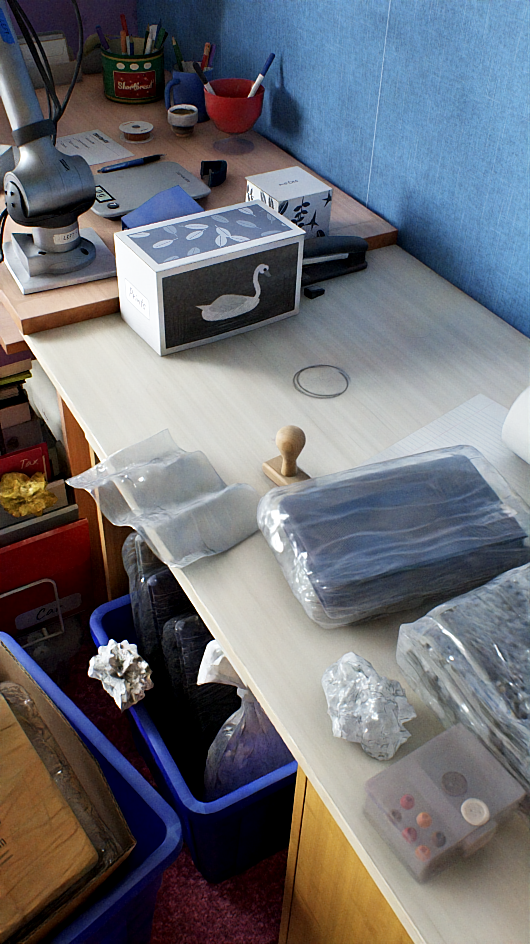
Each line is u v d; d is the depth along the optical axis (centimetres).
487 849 66.4
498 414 107.9
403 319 124.1
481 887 64.3
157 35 178.2
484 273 127.7
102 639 131.5
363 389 111.0
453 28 118.4
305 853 103.8
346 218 142.5
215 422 104.9
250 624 82.0
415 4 123.4
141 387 109.7
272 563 87.9
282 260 116.5
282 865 139.1
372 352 117.5
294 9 149.4
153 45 182.1
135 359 114.4
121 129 163.6
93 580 159.7
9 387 150.7
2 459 135.8
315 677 77.7
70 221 122.2
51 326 118.9
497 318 125.2
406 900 63.4
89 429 103.1
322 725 74.1
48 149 118.0
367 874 88.0
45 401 184.7
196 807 112.0
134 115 174.7
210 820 112.4
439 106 125.4
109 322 121.0
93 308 120.5
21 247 123.5
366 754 72.2
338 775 70.6
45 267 123.1
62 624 149.2
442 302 128.1
